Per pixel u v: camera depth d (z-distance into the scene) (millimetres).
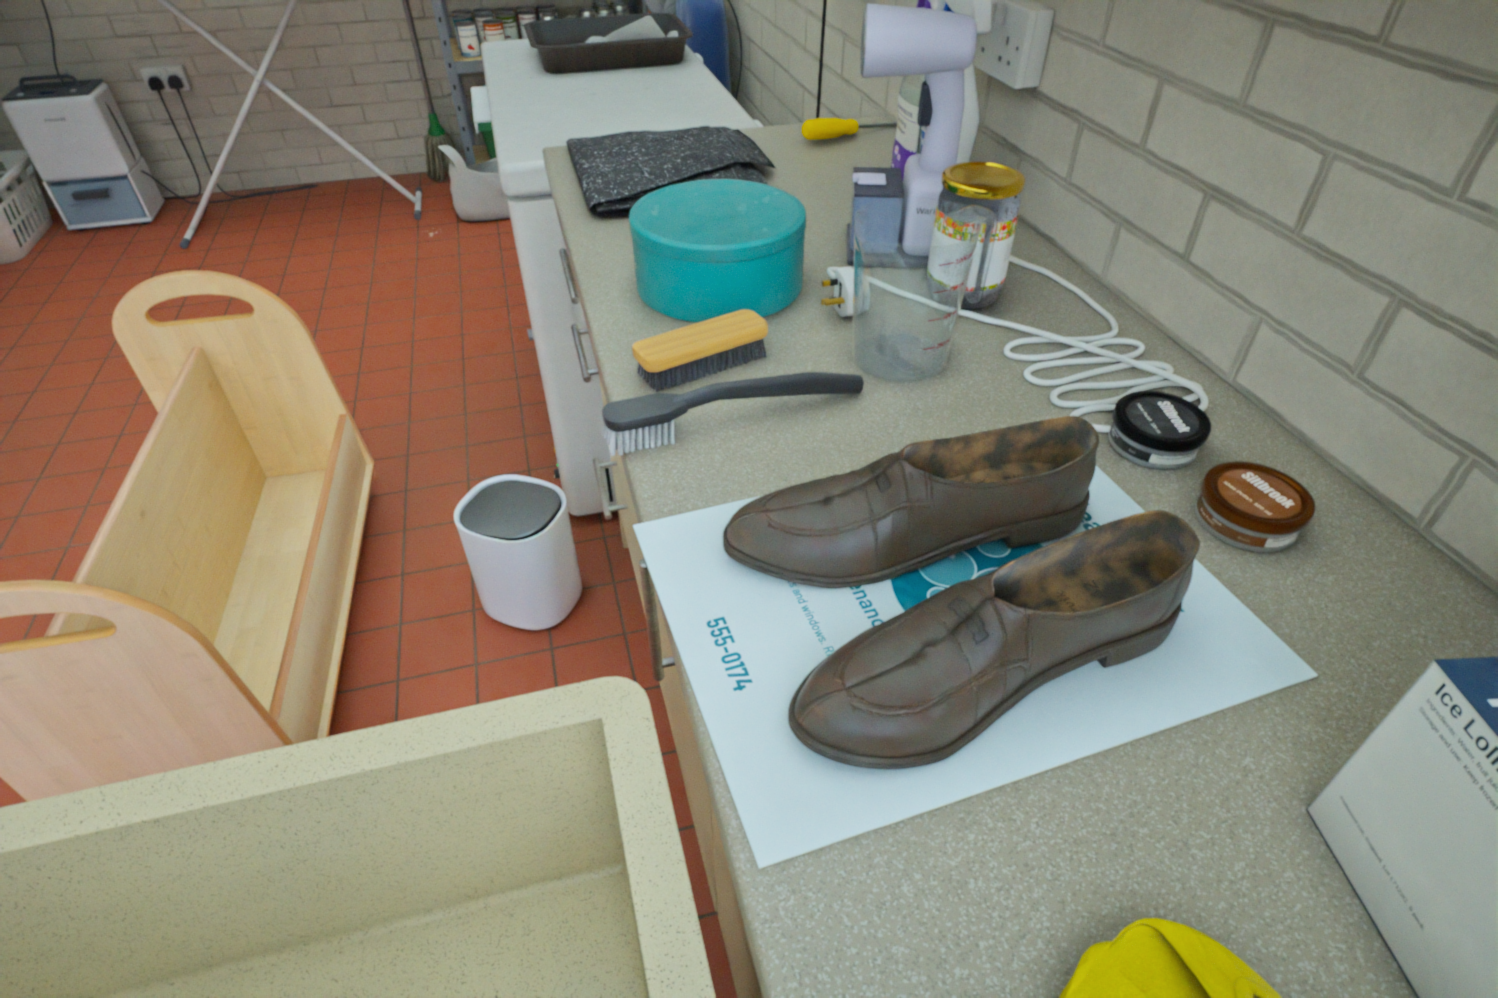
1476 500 631
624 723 614
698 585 632
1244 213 788
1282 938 442
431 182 3676
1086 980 405
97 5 3115
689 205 954
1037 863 473
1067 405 802
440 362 2571
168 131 3423
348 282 2971
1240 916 451
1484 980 382
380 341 2666
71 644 1112
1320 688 561
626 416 740
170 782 581
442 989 680
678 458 750
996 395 822
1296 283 747
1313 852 477
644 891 523
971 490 615
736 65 2353
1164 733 536
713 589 629
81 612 1083
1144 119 890
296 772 586
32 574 1906
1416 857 418
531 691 1658
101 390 2466
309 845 623
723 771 516
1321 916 451
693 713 554
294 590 1740
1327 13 676
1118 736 532
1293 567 645
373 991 679
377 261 3095
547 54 1823
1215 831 487
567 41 2011
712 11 2159
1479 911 383
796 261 935
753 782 510
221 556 1723
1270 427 780
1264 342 792
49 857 559
